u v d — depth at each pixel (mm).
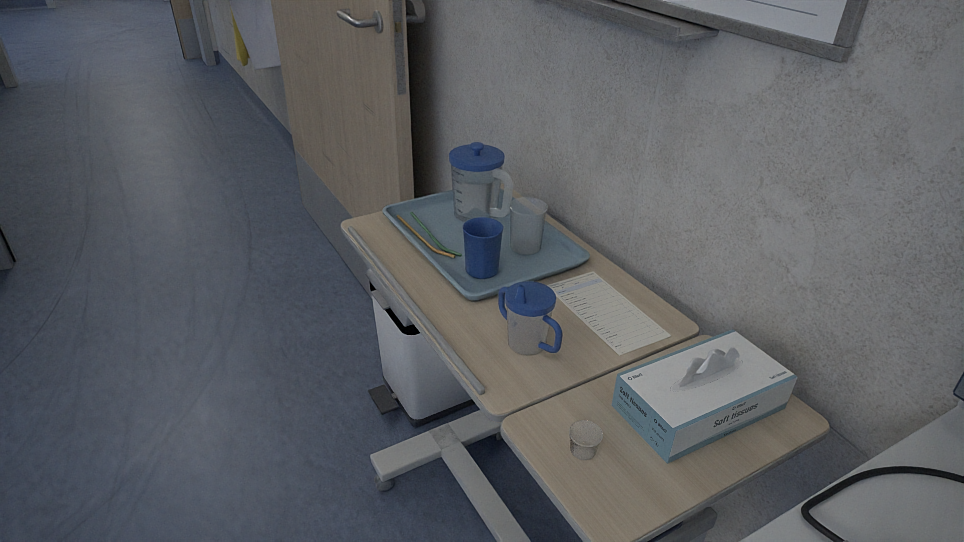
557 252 1224
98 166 3336
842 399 923
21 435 1841
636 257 1235
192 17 4814
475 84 1597
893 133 766
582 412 881
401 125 1737
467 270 1147
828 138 836
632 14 961
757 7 861
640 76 1098
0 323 2256
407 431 1878
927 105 727
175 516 1630
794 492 1049
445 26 1652
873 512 647
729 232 1020
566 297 1103
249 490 1698
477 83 1587
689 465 810
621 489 777
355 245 1243
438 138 1870
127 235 2768
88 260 2600
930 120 728
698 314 1130
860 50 773
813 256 901
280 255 2662
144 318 2295
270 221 2898
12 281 2467
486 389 915
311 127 2498
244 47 3269
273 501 1671
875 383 872
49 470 1742
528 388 918
